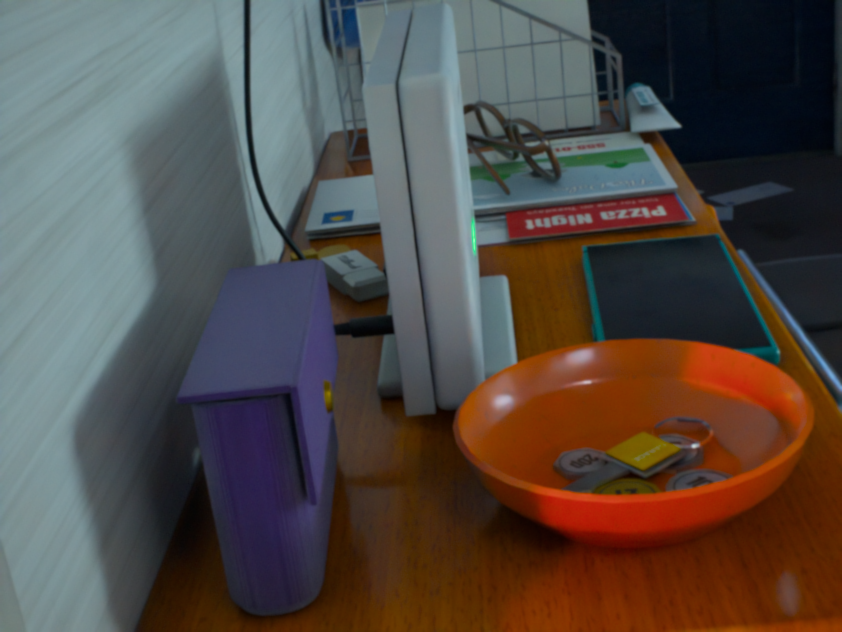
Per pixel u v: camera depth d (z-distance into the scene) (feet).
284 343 1.258
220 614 1.280
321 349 1.375
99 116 1.341
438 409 1.665
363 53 2.887
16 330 1.055
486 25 3.014
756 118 12.326
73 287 1.207
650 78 12.275
